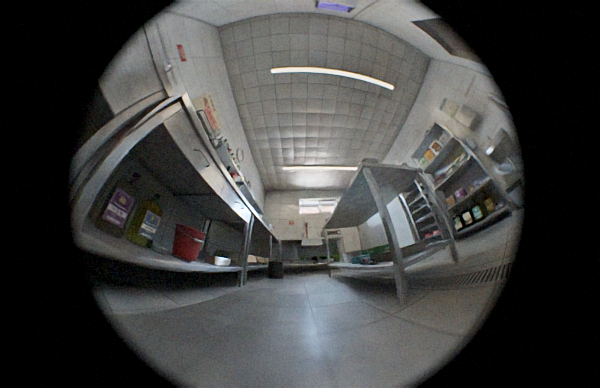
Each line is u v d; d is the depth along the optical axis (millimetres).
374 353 84
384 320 203
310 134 2462
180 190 647
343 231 3426
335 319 306
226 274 1282
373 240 2518
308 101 1822
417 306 184
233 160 1556
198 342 92
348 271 1786
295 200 4106
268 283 1108
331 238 2717
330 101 1797
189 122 370
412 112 1536
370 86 1415
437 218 1265
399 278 322
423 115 1284
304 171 3515
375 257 698
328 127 2294
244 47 886
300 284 1101
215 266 575
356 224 1790
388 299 349
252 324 265
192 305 262
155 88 151
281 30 720
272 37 812
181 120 320
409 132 1802
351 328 220
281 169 3425
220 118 1390
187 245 520
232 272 1578
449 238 368
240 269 863
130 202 211
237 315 311
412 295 278
